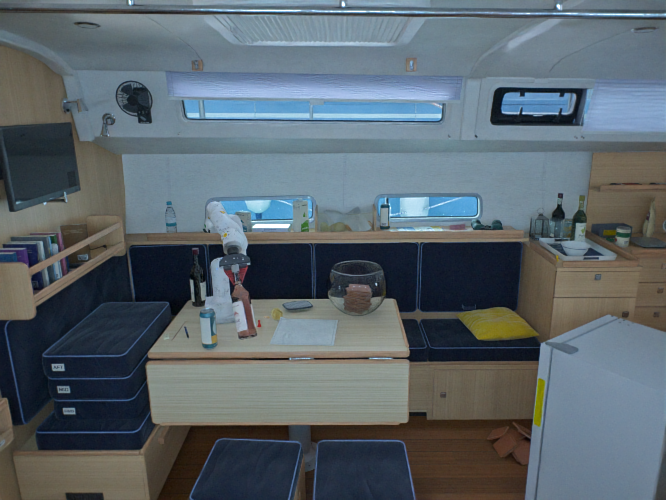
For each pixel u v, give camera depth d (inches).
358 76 105.66
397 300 127.67
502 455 103.37
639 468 67.65
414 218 135.31
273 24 71.42
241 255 86.78
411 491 71.24
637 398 66.36
